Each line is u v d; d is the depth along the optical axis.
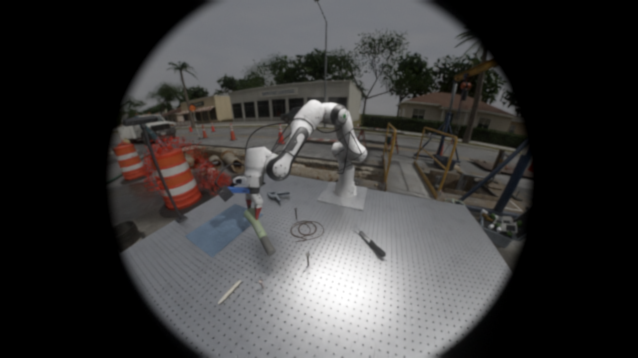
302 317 0.428
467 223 0.819
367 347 0.346
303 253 0.672
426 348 0.321
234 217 0.884
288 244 0.718
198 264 0.572
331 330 0.394
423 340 0.342
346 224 0.857
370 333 0.380
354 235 0.778
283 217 0.913
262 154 0.619
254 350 0.332
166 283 0.468
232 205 0.999
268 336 0.370
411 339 0.351
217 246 0.674
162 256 0.576
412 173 3.421
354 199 1.077
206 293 0.466
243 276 0.550
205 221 0.839
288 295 0.495
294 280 0.550
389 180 3.040
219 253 0.639
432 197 2.415
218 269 0.565
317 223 0.864
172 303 0.407
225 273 0.552
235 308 0.435
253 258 0.633
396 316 0.419
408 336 0.360
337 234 0.785
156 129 7.928
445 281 0.510
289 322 0.412
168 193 0.736
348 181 1.050
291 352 0.336
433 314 0.407
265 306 0.453
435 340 0.336
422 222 0.855
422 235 0.758
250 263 0.608
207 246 0.667
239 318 0.408
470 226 0.792
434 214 0.922
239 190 0.610
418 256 0.637
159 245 0.630
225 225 0.814
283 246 0.706
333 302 0.484
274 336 0.372
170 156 1.779
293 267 0.610
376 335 0.374
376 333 0.379
